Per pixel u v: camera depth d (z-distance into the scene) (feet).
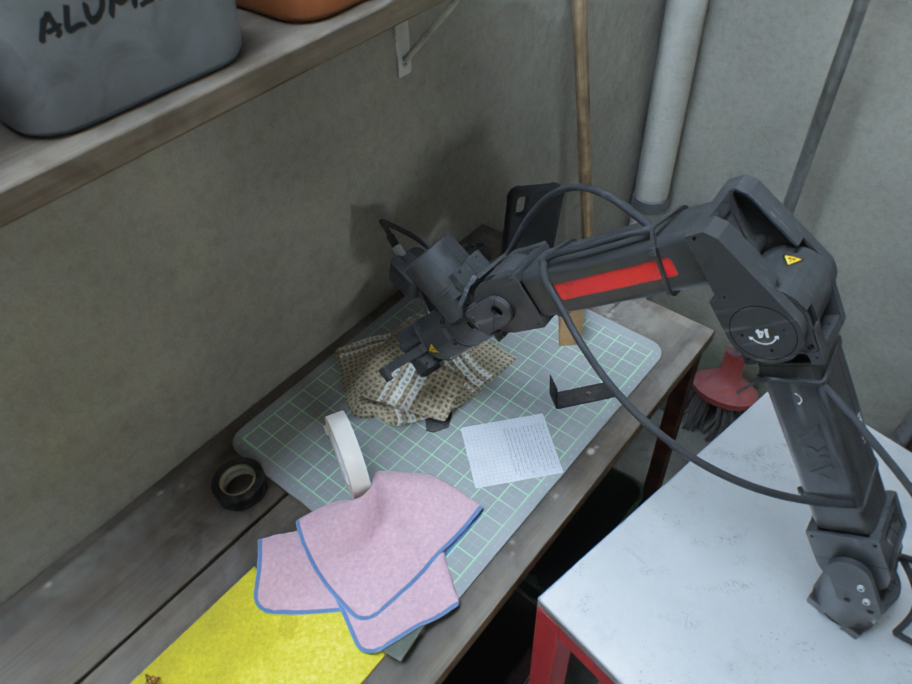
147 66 1.503
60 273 2.221
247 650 2.447
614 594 2.443
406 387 3.055
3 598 2.600
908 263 4.705
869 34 4.096
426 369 2.777
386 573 2.600
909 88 4.125
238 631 2.493
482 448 2.983
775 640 2.325
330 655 2.429
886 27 4.025
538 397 3.162
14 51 1.314
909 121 4.223
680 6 4.377
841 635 2.330
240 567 2.666
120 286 2.408
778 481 2.727
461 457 2.958
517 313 2.298
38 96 1.384
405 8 1.946
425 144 3.345
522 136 3.983
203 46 1.577
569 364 3.288
